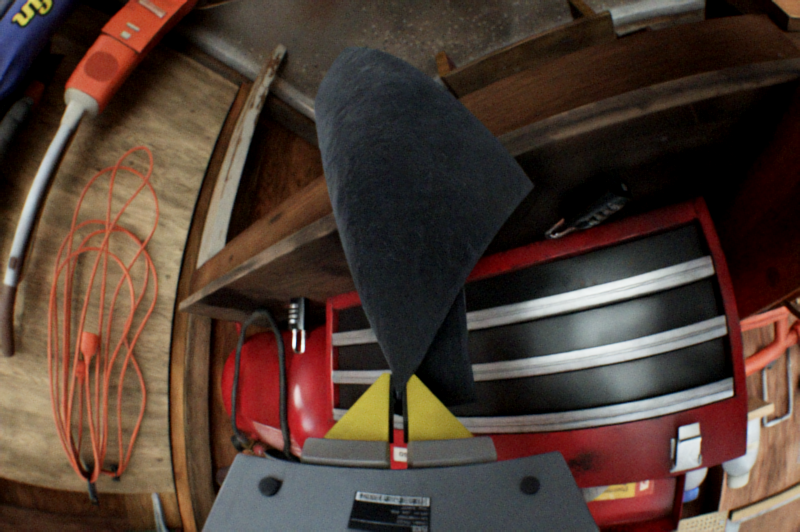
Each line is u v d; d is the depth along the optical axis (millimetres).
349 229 152
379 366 385
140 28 352
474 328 313
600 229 253
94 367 366
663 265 216
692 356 179
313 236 265
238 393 560
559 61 178
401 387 131
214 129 730
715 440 134
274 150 1054
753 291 156
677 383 182
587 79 162
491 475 73
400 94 162
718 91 87
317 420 443
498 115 201
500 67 712
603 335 239
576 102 165
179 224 612
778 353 218
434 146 156
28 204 224
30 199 227
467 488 70
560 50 627
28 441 172
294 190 1108
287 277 364
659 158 154
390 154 152
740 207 162
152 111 553
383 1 721
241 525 52
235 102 825
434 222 148
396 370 132
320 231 260
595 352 230
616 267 245
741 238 169
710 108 100
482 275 321
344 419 109
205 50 716
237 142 647
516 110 193
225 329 764
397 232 143
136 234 509
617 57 149
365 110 163
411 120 158
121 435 355
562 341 262
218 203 589
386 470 77
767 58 64
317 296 459
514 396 275
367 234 146
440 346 155
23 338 231
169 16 407
